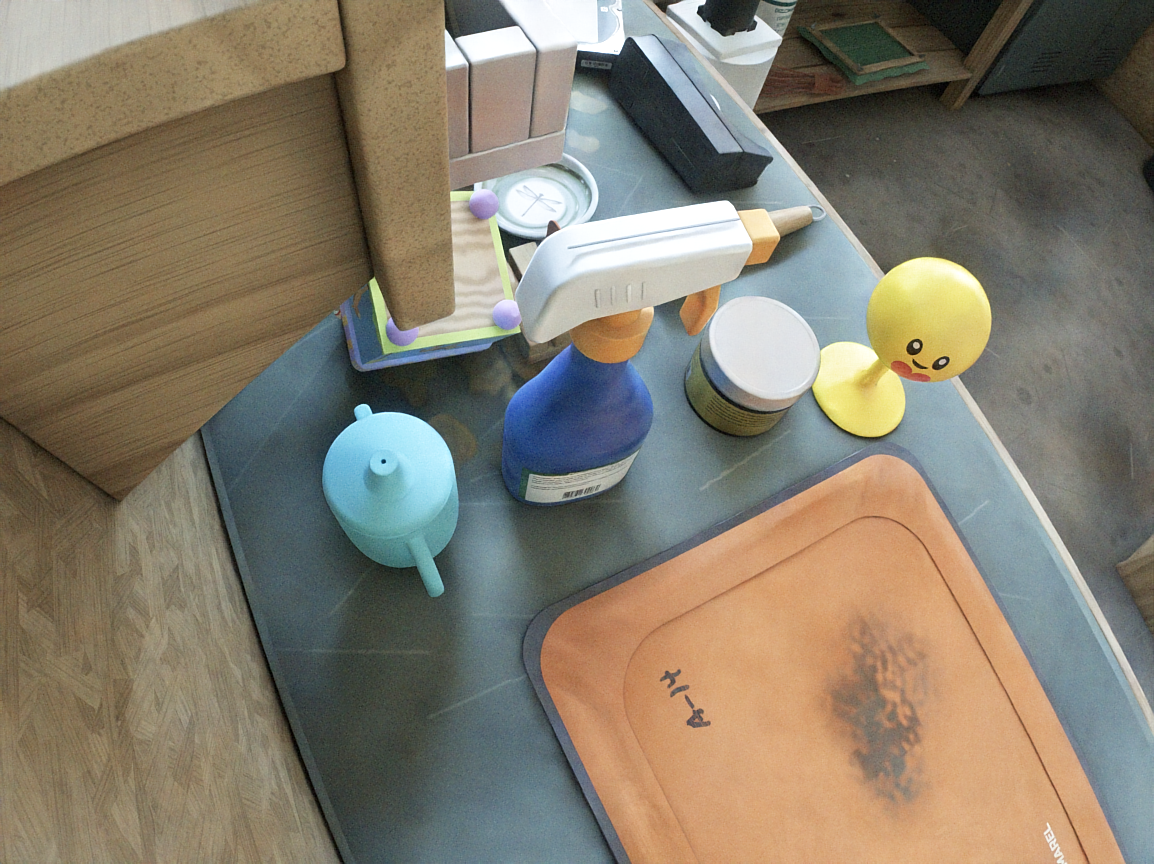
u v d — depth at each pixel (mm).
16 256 128
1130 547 1415
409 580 389
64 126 93
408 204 152
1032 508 456
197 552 323
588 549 409
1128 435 1564
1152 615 1308
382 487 305
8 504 160
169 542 287
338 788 335
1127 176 2111
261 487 402
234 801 232
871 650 391
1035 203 1920
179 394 203
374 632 374
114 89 93
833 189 1795
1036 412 1552
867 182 1830
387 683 363
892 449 458
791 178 570
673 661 378
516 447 347
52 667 152
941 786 357
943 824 347
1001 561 433
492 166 182
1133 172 2134
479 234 406
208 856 189
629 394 317
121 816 152
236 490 399
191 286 166
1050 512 1431
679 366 471
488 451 429
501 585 394
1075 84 2352
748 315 421
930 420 477
